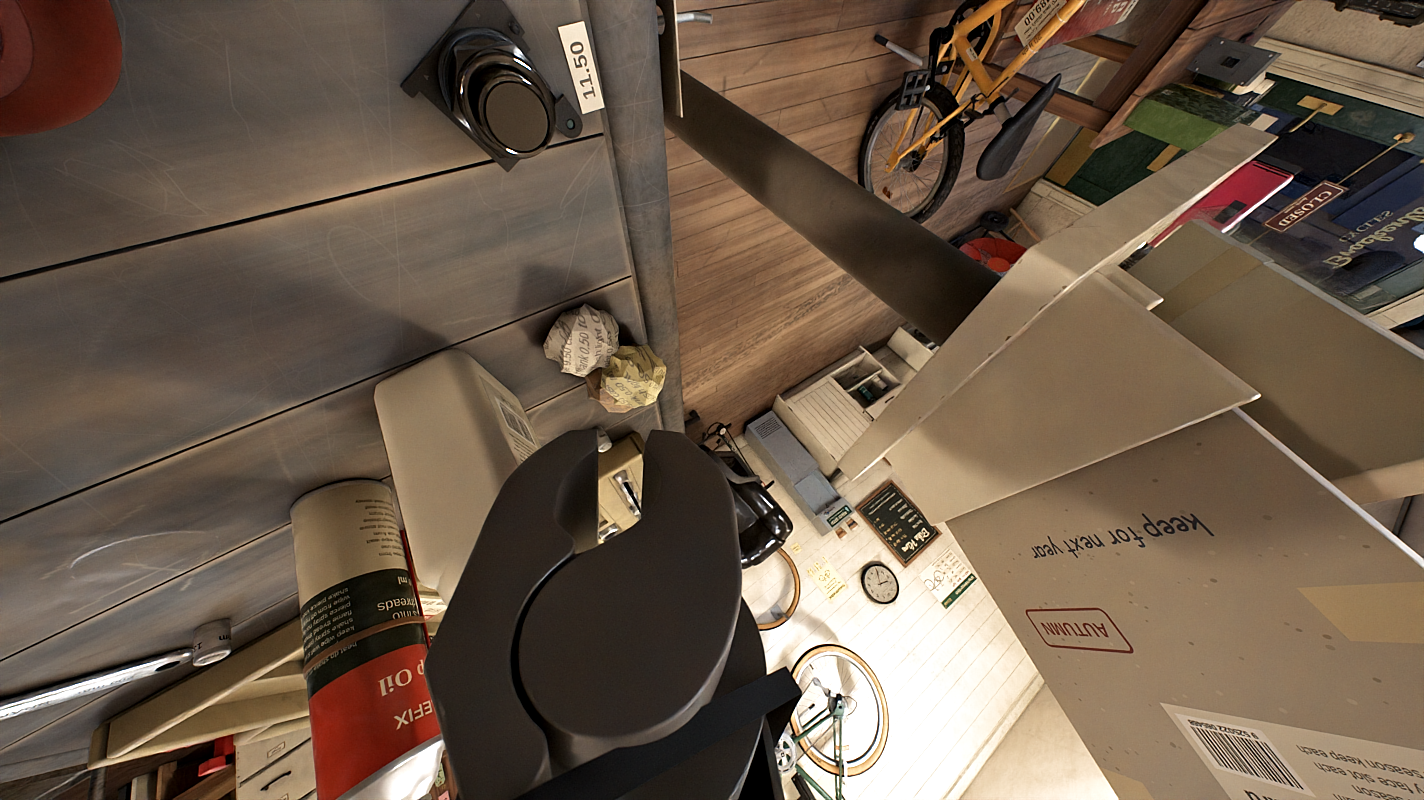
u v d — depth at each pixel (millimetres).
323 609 231
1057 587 239
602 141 212
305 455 248
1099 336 178
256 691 416
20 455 168
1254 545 153
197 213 147
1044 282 170
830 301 2625
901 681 2709
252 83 132
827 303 2620
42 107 96
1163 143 2620
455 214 197
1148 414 169
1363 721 137
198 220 148
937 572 3115
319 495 268
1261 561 152
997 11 1046
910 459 332
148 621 273
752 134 445
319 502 266
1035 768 2206
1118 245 173
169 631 291
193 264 156
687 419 2700
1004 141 1091
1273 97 2210
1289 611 148
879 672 2732
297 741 2071
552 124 164
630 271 293
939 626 2907
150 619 273
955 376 232
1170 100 1135
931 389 252
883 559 3154
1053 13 944
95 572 225
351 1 132
